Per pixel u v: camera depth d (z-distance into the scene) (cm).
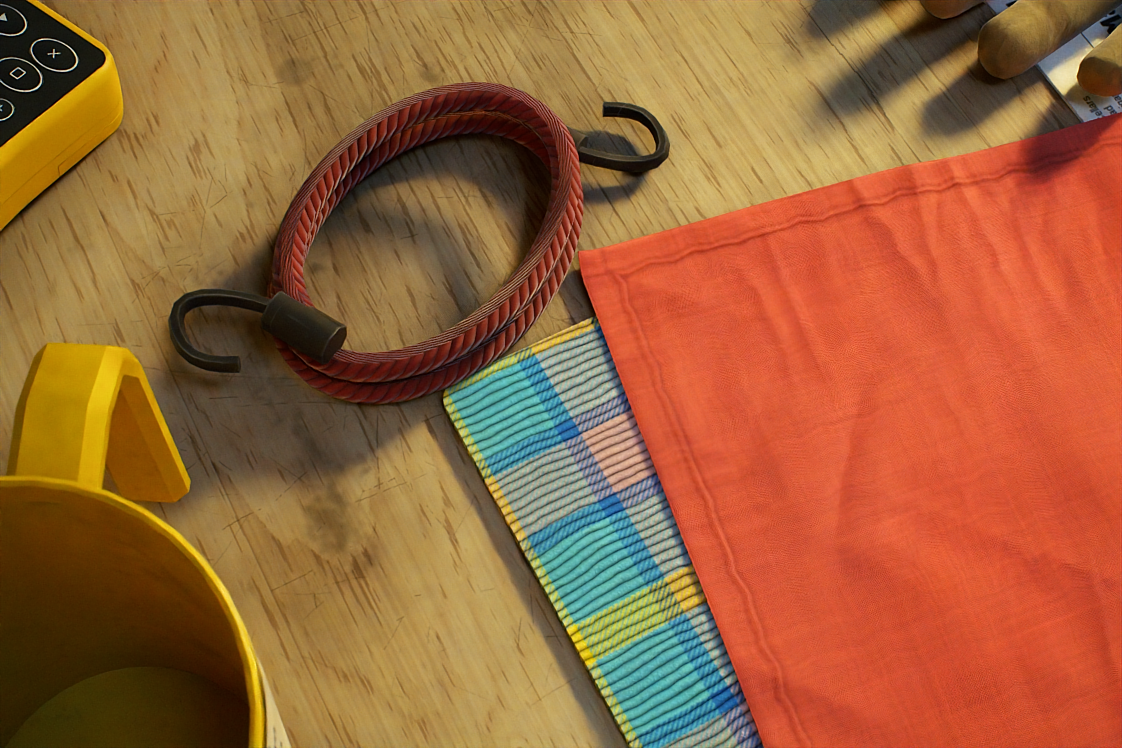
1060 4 45.0
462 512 37.8
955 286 41.7
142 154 42.2
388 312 40.4
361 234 41.5
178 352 36.8
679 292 40.9
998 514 38.5
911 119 45.0
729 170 43.5
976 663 36.5
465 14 45.5
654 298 40.7
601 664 35.9
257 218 41.5
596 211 42.5
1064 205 43.8
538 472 38.2
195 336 39.6
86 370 26.7
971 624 37.0
